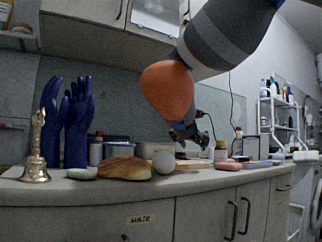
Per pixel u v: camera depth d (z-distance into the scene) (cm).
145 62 91.2
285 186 78.9
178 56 48.4
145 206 41.3
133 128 103.3
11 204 26.0
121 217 38.2
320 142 291.2
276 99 155.0
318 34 246.7
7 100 70.7
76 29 60.7
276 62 202.4
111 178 43.9
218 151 72.6
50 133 50.2
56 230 31.1
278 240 76.3
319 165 126.8
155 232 42.1
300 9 202.7
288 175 80.9
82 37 66.6
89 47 75.2
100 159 62.8
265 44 191.4
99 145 62.7
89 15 56.1
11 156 70.5
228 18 27.3
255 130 164.8
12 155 70.8
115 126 98.2
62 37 65.5
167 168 51.4
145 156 81.5
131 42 71.5
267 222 69.5
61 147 63.5
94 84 93.4
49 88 52.1
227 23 27.6
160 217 43.1
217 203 53.2
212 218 52.0
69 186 32.6
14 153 71.3
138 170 42.5
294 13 214.0
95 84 93.7
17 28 63.8
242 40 28.5
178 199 46.0
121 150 61.6
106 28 61.1
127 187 37.6
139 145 83.5
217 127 137.3
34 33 77.9
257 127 162.0
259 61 179.0
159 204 43.1
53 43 69.7
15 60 72.7
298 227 108.4
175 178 48.4
